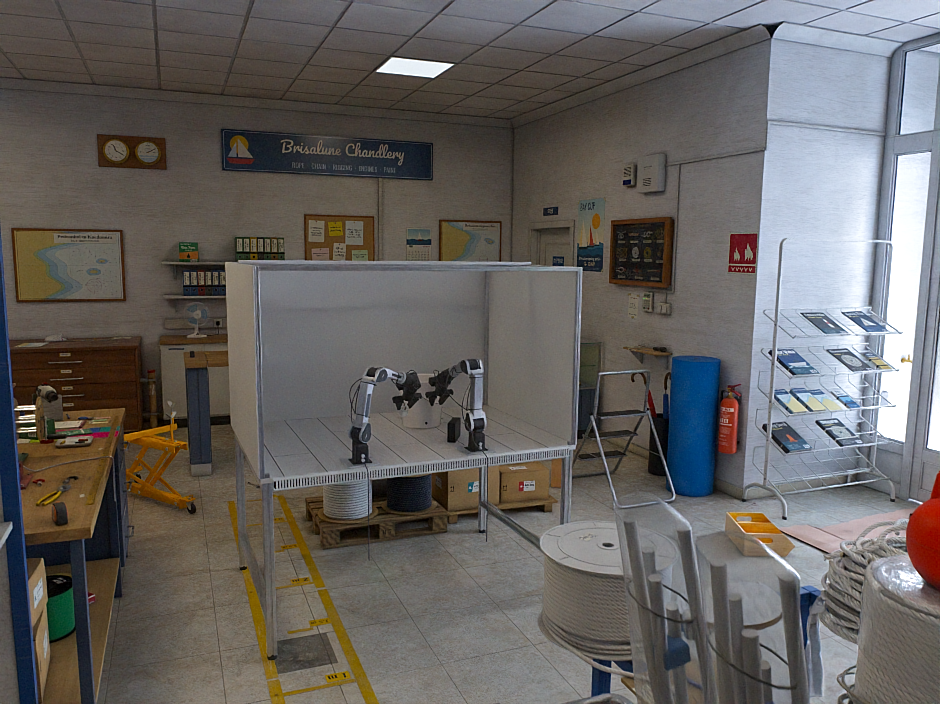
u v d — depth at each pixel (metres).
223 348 7.511
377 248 8.427
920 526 1.474
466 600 3.858
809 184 5.333
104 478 2.959
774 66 5.078
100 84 7.090
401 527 4.870
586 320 7.475
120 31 5.350
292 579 4.074
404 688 3.070
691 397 5.458
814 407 5.149
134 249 7.489
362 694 3.022
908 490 5.492
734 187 5.436
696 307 5.892
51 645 2.947
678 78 5.974
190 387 5.789
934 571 1.448
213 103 7.570
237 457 4.087
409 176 8.433
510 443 3.767
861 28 5.062
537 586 4.030
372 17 4.983
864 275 5.657
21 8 4.841
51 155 7.105
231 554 4.399
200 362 5.761
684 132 5.935
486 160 8.777
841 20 4.901
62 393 6.721
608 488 5.733
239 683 3.087
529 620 3.654
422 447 3.670
